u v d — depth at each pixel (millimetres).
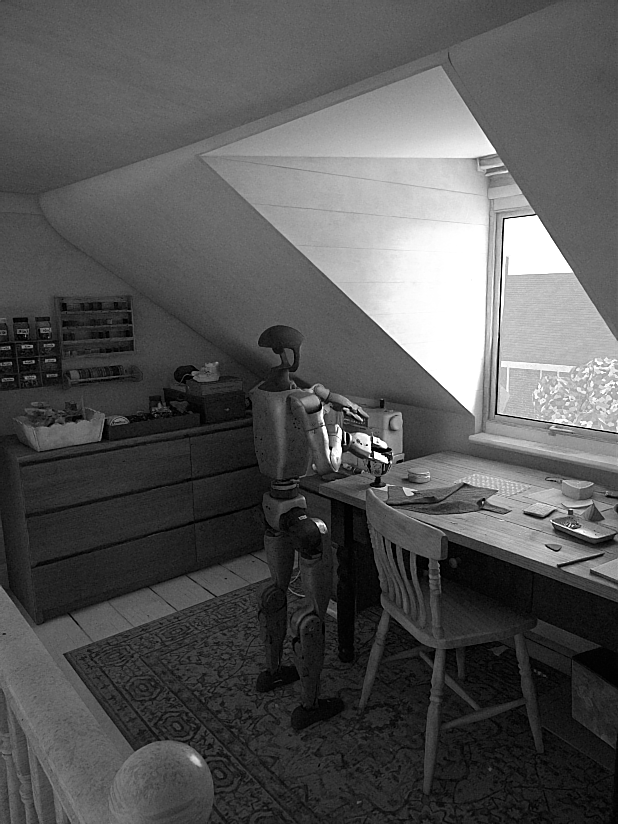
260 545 3480
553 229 1329
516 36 959
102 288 3193
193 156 1744
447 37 1018
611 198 1173
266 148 1718
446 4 937
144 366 3396
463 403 2638
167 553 3056
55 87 1413
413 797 1754
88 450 2730
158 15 1054
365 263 2171
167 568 3067
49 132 1770
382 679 2292
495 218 2568
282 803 1742
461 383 2611
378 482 2266
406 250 2296
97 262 3160
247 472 3299
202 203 1986
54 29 1121
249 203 1843
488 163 2418
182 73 1284
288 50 1136
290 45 1117
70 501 2714
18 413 3015
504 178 2500
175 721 2087
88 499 2764
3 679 842
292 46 1120
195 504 3121
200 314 3187
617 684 2104
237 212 1932
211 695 2219
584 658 2050
